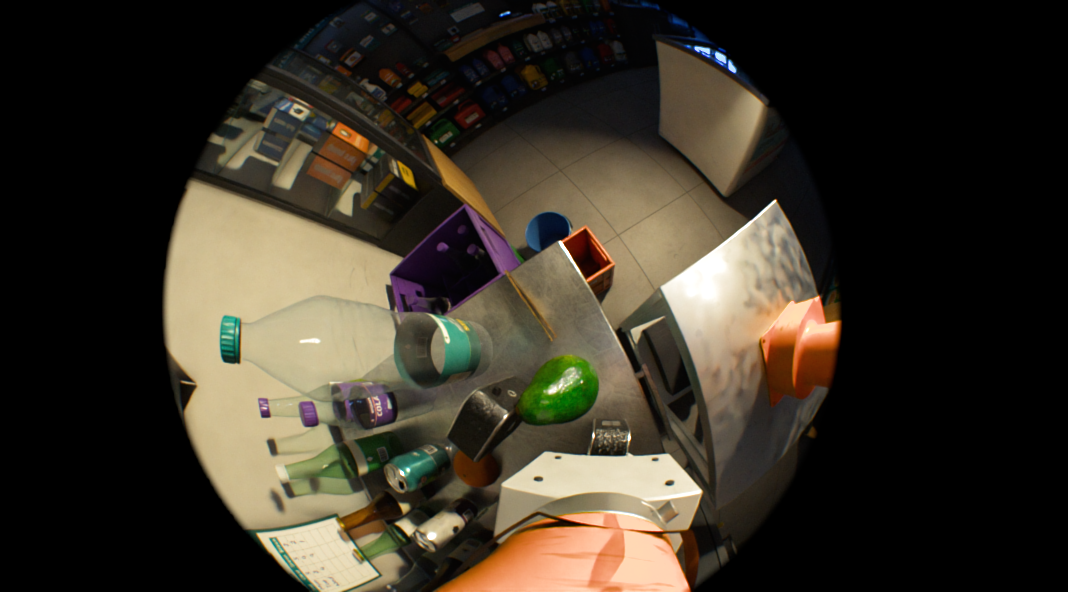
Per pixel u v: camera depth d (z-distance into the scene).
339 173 0.521
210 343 0.137
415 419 0.379
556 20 0.544
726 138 0.388
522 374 0.302
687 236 0.863
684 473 0.075
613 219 1.068
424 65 0.832
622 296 1.010
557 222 1.076
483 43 0.737
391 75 0.806
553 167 1.269
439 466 0.296
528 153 1.371
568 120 1.263
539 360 0.294
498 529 0.087
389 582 0.148
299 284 0.456
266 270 0.352
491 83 1.252
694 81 0.279
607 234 1.077
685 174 0.860
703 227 0.813
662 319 0.706
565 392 0.194
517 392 0.242
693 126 0.550
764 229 0.151
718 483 0.136
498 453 0.298
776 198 0.445
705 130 0.489
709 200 0.786
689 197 0.854
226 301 0.207
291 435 0.260
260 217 0.343
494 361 0.323
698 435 0.689
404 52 0.756
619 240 1.044
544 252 0.312
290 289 0.421
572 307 0.285
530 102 1.423
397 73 0.939
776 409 0.106
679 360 0.650
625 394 0.238
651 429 0.212
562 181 1.229
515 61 0.988
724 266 0.200
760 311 0.159
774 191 0.445
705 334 0.209
